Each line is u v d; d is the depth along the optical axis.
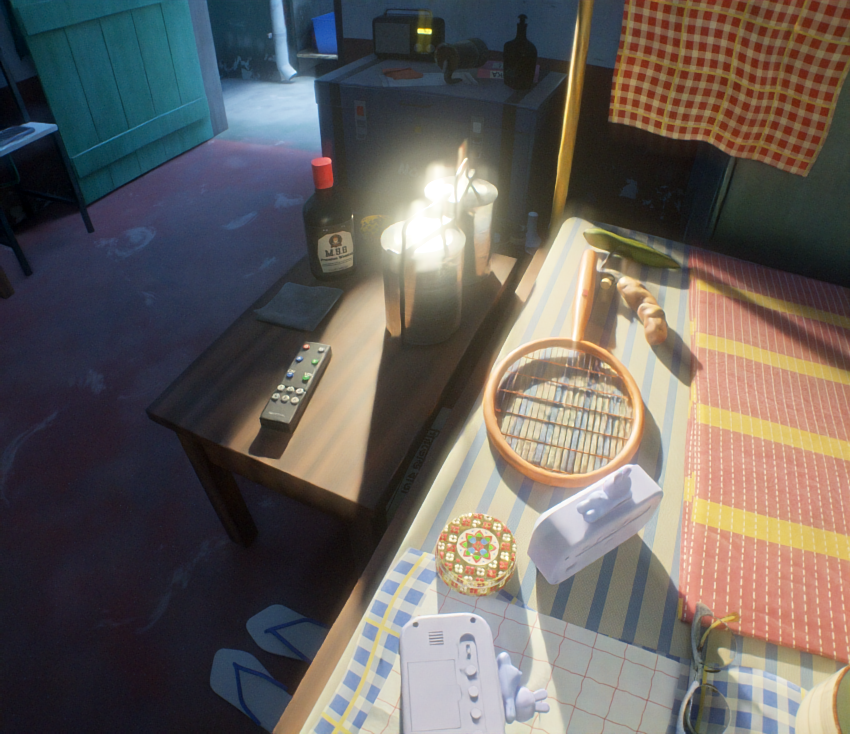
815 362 0.728
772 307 0.823
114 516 1.121
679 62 0.785
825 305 0.829
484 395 0.679
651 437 0.641
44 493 1.155
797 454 0.608
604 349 0.756
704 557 0.515
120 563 1.040
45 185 2.217
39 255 1.930
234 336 0.921
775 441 0.623
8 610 0.948
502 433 0.637
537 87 1.641
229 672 0.882
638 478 0.506
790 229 1.042
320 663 0.522
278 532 1.110
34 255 1.932
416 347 0.900
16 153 2.040
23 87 1.972
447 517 0.567
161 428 1.309
